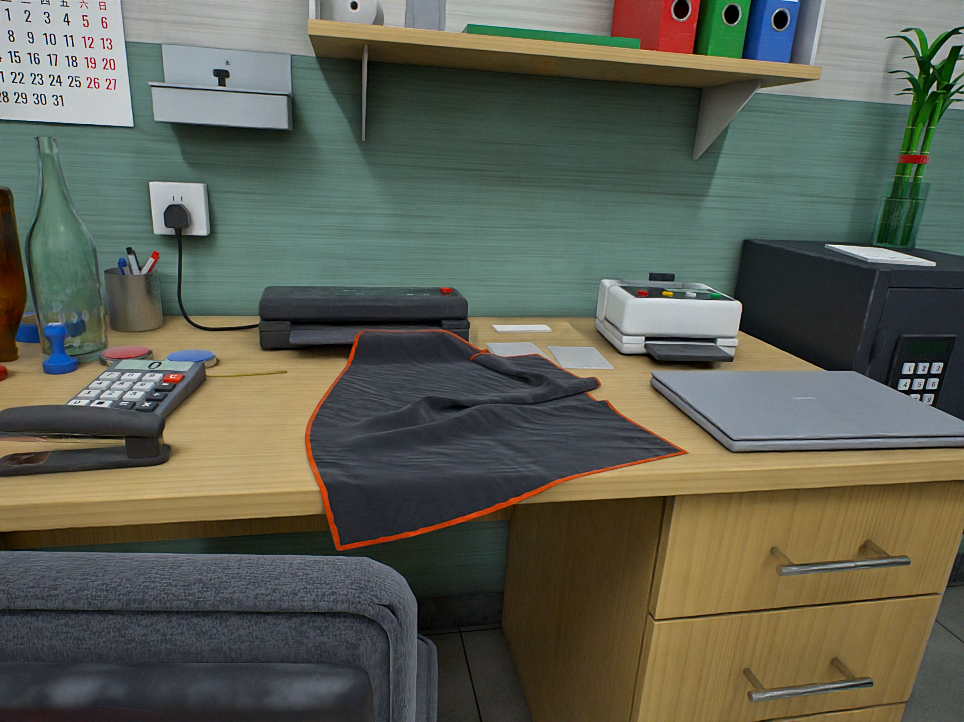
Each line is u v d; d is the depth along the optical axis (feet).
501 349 3.455
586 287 4.255
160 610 0.776
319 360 3.139
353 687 0.731
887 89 4.223
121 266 3.296
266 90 3.261
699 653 2.561
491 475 2.078
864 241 4.546
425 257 3.990
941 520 2.586
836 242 4.439
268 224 3.755
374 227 3.875
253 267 3.814
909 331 3.413
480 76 3.723
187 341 3.324
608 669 2.891
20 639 0.768
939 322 3.432
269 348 3.282
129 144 3.492
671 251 4.290
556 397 2.758
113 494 1.862
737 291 4.423
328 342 3.086
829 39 4.046
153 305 3.464
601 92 3.881
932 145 4.413
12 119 3.338
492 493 2.040
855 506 2.475
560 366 3.248
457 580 4.787
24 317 3.311
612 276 4.266
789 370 3.388
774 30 3.285
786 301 3.930
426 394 2.758
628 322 3.405
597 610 3.014
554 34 3.094
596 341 3.740
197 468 2.037
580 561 3.231
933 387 3.512
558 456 2.246
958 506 2.579
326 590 0.792
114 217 3.590
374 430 2.359
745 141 4.150
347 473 2.041
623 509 2.717
